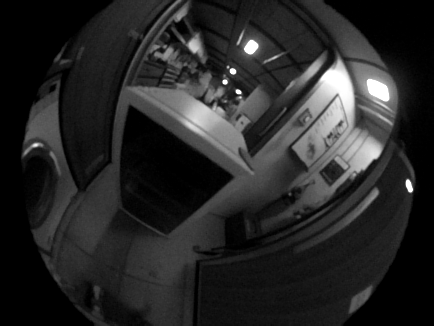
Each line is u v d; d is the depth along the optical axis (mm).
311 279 159
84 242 284
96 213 471
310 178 854
